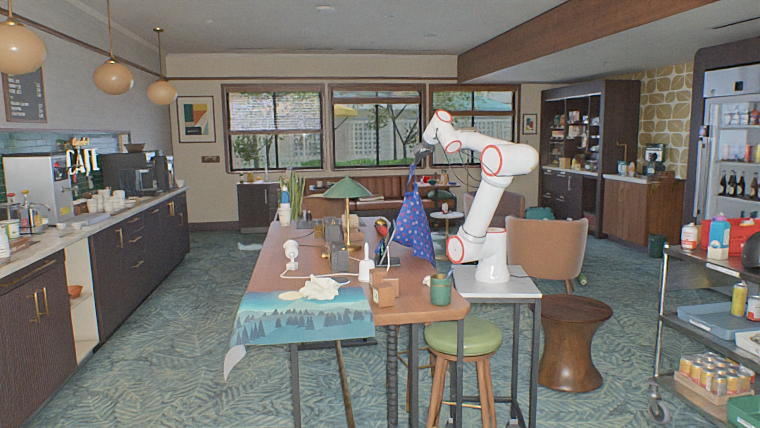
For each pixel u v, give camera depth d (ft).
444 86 27.289
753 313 7.700
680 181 19.333
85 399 9.430
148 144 21.729
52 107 13.324
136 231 13.994
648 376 10.052
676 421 8.440
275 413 8.955
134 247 13.777
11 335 7.811
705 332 7.485
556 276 14.159
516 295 6.448
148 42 21.634
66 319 9.676
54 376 9.096
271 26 19.121
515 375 8.022
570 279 15.526
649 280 16.557
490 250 6.833
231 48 23.694
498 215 21.337
